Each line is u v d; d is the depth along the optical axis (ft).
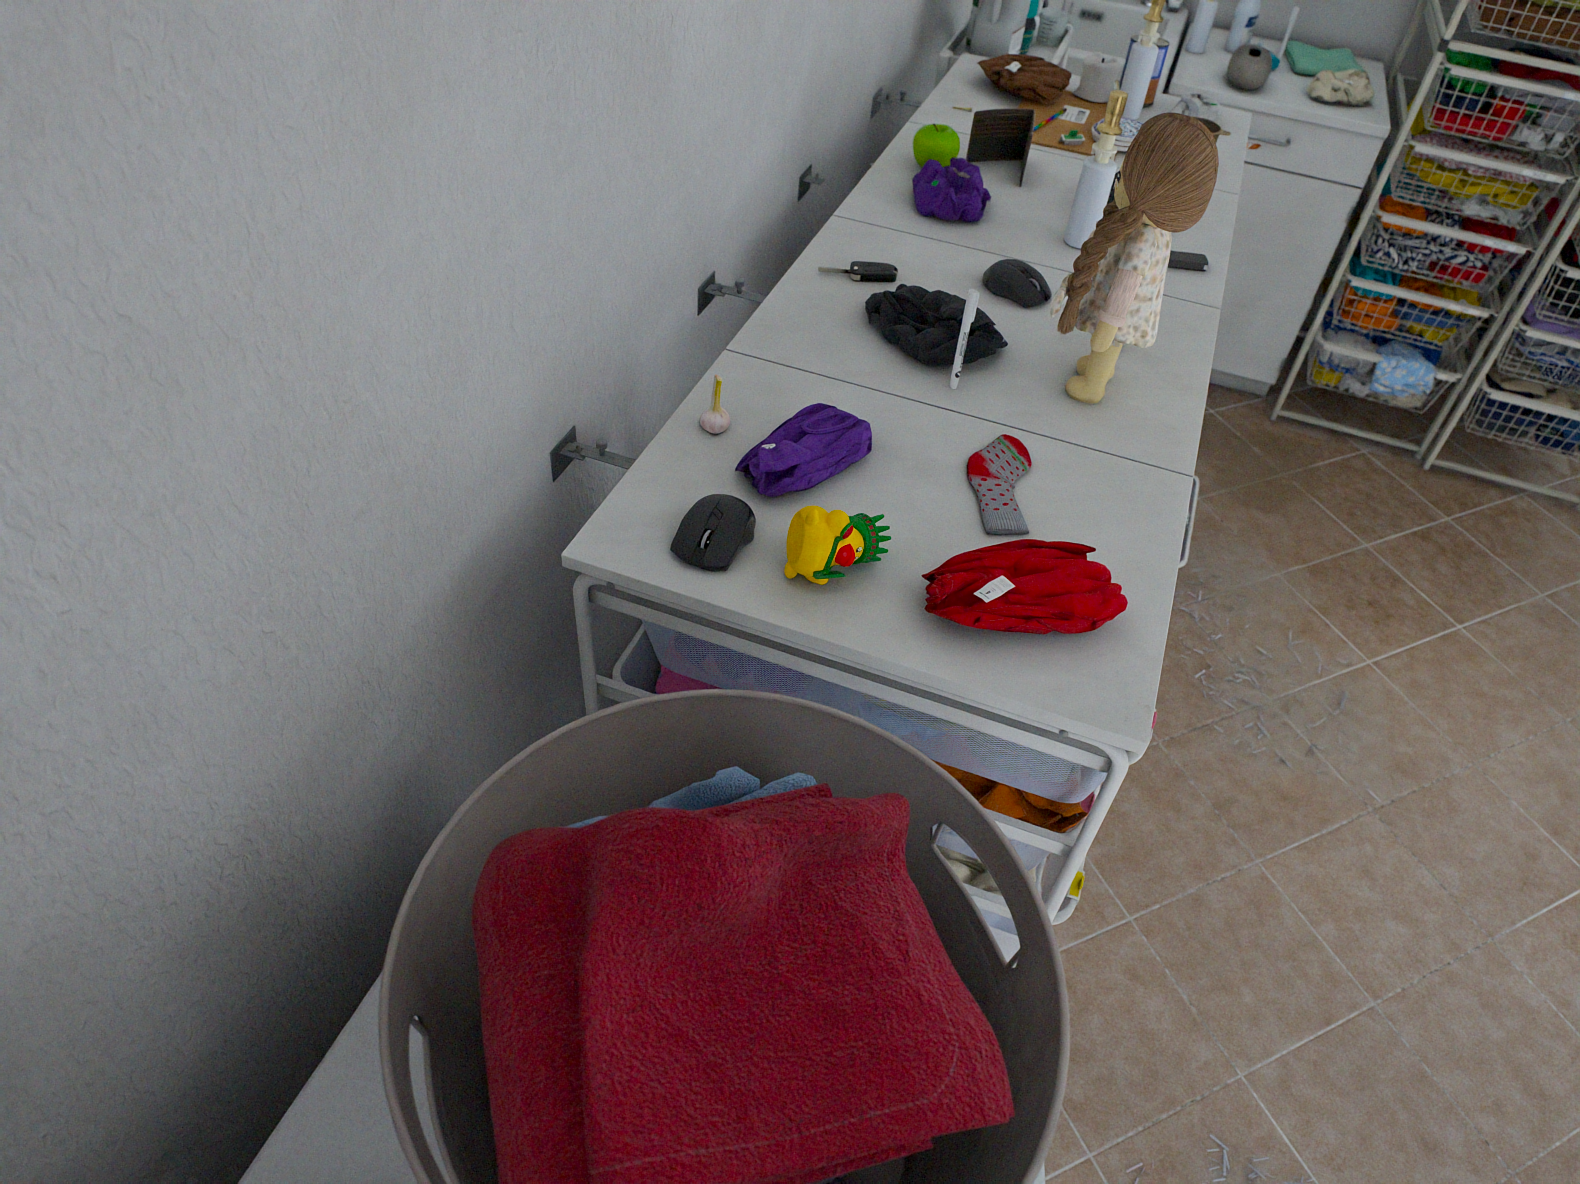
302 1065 3.770
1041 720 3.313
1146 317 4.128
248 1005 3.341
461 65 2.958
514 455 3.928
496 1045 1.978
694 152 4.625
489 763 4.518
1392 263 9.319
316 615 3.092
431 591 3.660
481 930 2.125
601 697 5.582
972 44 7.496
